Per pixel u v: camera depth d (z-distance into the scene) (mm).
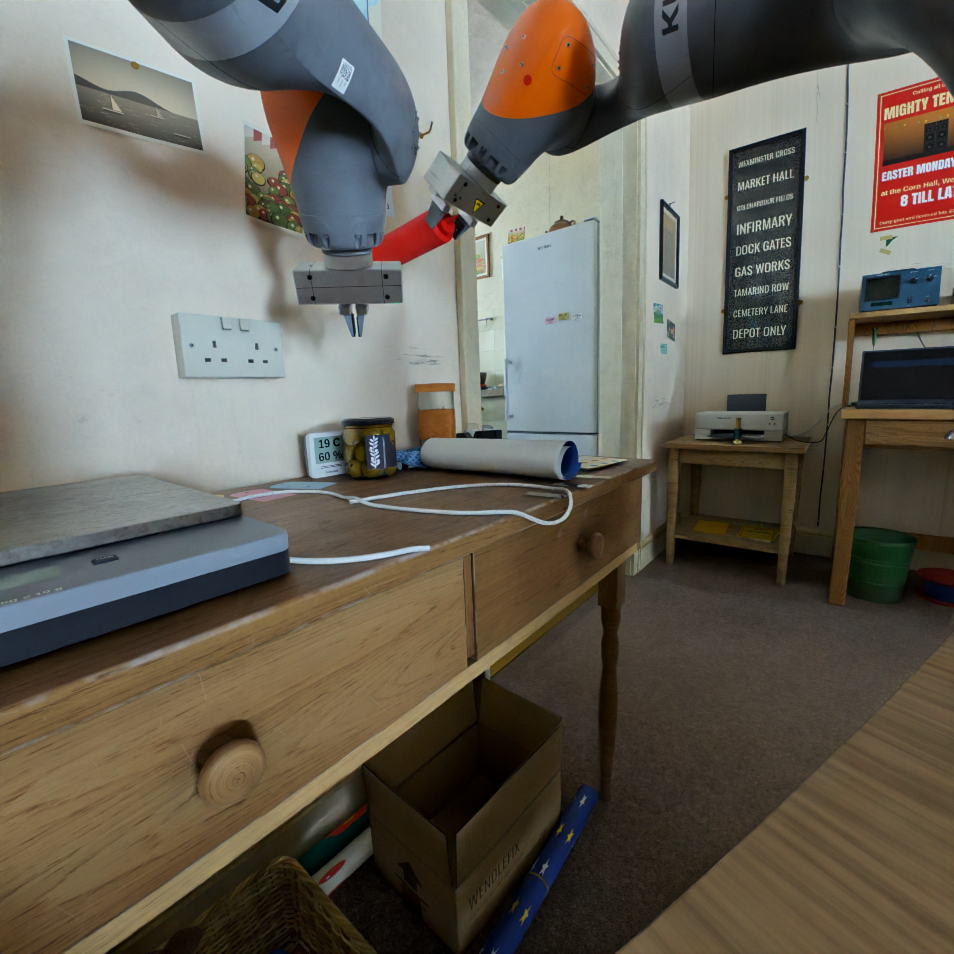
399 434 951
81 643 233
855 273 2018
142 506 360
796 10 410
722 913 251
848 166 1967
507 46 550
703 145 2319
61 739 211
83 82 509
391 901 754
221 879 703
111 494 418
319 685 326
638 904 734
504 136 590
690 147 2359
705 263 2410
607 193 1912
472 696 992
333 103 425
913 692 429
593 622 1705
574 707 1238
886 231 1924
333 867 778
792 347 2210
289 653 305
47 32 479
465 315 1048
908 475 2010
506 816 723
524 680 1368
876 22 350
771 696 1239
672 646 1518
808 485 2270
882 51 394
